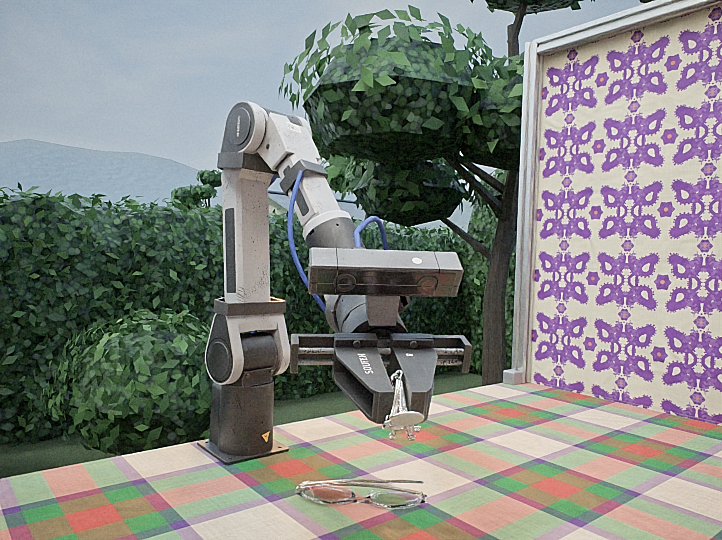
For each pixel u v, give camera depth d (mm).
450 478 644
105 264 3156
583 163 1096
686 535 526
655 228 988
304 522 525
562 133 1133
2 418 2920
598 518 555
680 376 953
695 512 577
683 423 909
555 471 677
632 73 1024
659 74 986
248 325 689
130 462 658
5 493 564
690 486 646
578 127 1105
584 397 1065
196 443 731
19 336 2934
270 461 677
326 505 562
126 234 3320
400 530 516
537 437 808
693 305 938
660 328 979
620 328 1034
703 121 930
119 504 548
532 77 1156
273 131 640
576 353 1102
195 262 3589
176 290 3497
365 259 438
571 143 1117
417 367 412
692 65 945
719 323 908
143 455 682
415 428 368
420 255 451
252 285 696
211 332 689
